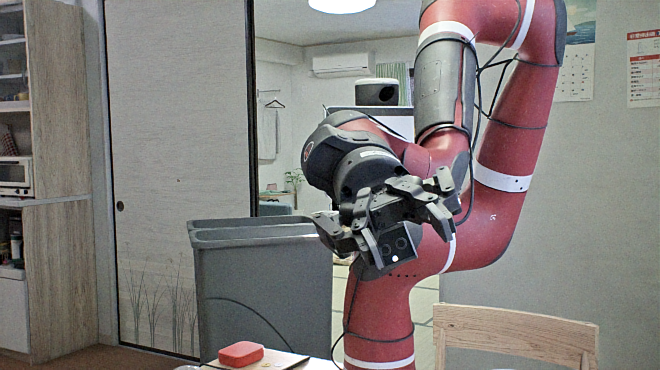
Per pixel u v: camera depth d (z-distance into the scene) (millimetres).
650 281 2199
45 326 3435
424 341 3662
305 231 2373
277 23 6733
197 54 3204
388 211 558
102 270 3680
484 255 1144
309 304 2156
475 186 1153
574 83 2270
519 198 1139
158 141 3398
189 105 3262
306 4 5767
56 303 3487
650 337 2215
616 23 2186
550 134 2326
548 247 2364
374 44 7929
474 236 1116
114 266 3655
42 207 3393
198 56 3202
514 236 2426
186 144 3295
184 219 3348
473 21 989
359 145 646
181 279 3395
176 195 3363
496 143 1106
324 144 643
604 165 2242
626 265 2233
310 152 645
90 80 3594
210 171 3226
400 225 658
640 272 2213
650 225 2184
